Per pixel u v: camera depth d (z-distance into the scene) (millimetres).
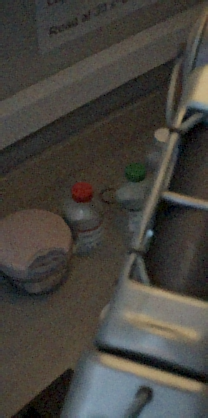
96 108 1353
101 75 1256
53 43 1187
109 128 1382
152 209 547
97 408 483
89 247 1236
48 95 1198
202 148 575
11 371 1107
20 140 1267
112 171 1394
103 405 484
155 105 1437
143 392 480
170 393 485
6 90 1181
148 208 547
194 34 604
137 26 1302
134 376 489
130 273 533
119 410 483
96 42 1256
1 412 1060
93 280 1223
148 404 483
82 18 1198
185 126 573
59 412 950
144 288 520
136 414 482
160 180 555
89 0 1185
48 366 1113
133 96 1404
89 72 1234
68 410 489
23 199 1331
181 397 484
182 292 528
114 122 1382
